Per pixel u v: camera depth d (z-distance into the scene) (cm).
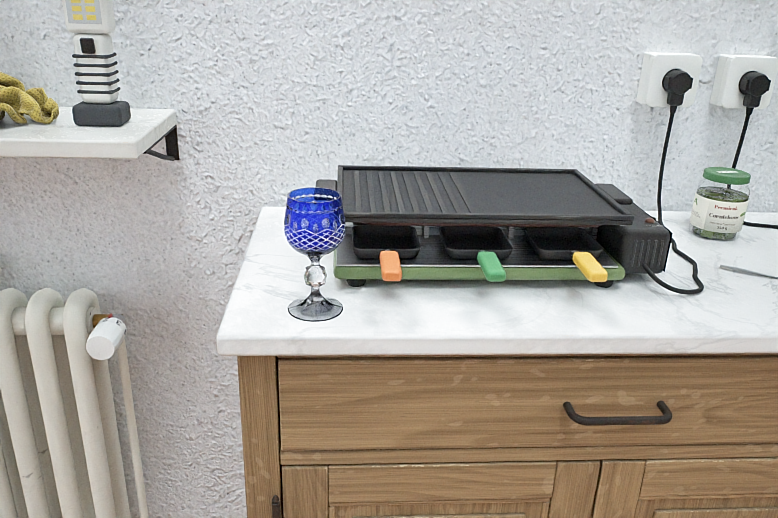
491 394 83.0
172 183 116.1
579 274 87.6
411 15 108.2
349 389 81.3
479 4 108.3
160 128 101.6
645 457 88.8
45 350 112.8
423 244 92.6
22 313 113.9
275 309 81.0
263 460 84.6
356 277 85.8
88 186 115.3
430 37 109.7
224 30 107.2
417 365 80.6
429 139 116.1
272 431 83.0
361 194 91.6
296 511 88.0
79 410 117.5
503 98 114.3
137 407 132.7
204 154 114.5
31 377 122.0
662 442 87.6
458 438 85.2
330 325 77.8
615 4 109.7
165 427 134.9
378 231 94.2
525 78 113.3
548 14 109.6
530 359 81.6
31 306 111.1
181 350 128.6
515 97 114.4
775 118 118.9
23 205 115.8
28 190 114.9
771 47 114.0
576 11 109.7
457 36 109.9
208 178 116.2
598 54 112.6
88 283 122.1
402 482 87.4
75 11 90.9
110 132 93.5
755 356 84.1
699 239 109.0
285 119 113.2
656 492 91.0
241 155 115.0
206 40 107.6
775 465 90.6
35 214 116.5
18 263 119.7
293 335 75.6
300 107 112.6
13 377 114.3
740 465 90.2
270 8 106.4
